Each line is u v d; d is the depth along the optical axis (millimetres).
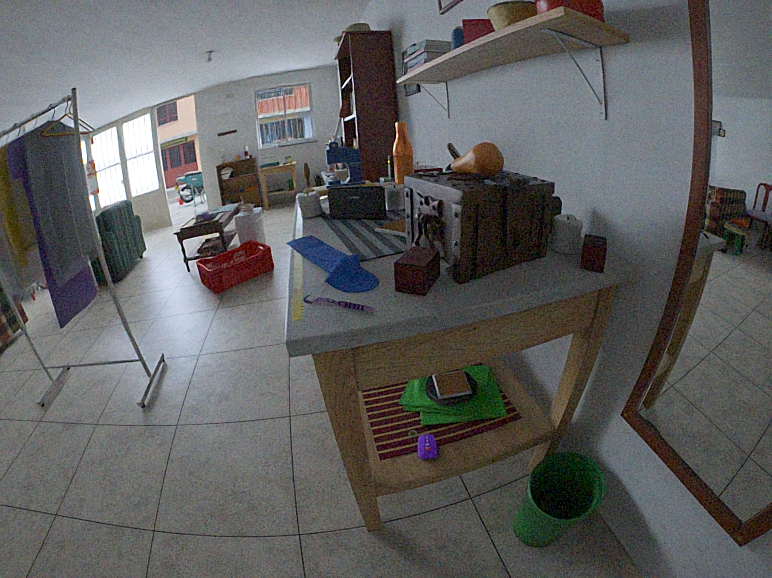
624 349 620
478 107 1091
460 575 632
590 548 598
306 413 1310
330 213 966
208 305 2259
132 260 3210
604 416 684
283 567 668
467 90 1131
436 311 475
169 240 4224
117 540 599
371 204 911
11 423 904
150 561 573
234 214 3395
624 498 557
